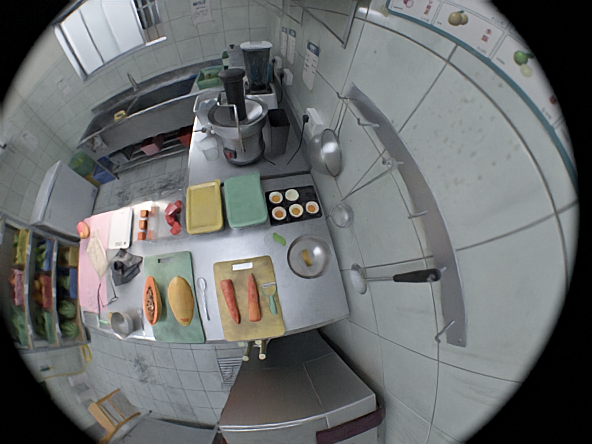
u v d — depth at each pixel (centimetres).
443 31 7.4
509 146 6.8
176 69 117.1
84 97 83.0
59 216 86.7
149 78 112.3
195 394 85.6
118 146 124.6
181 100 110.1
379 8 14.0
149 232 61.7
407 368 23.8
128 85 107.5
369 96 31.0
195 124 93.0
